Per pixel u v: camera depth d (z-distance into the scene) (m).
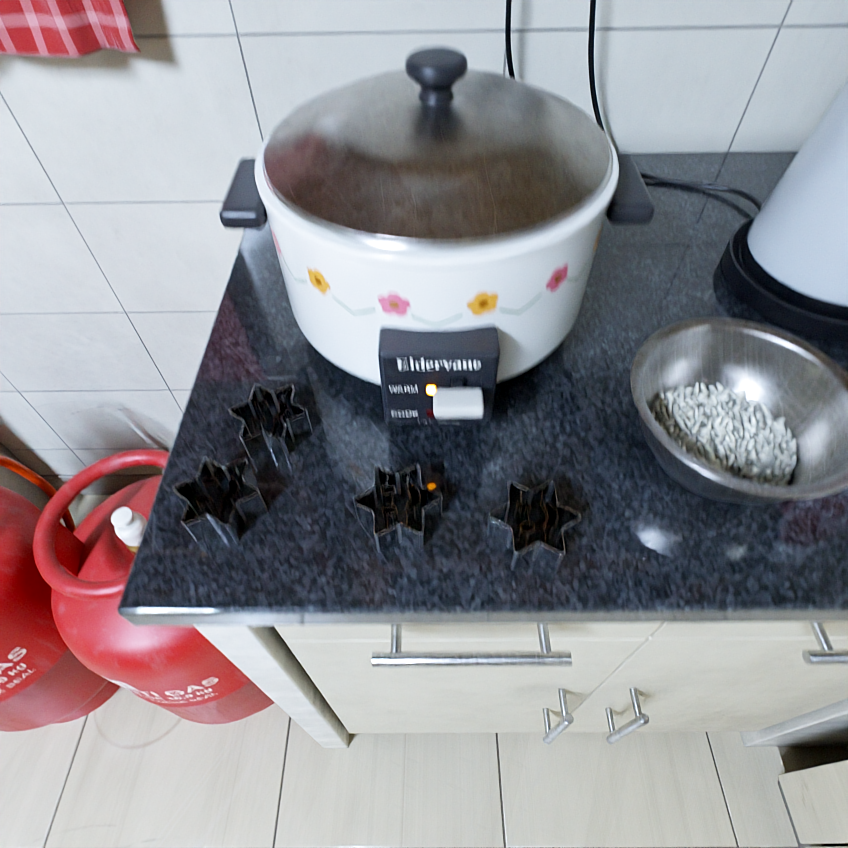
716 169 0.696
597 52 0.631
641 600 0.364
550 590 0.369
